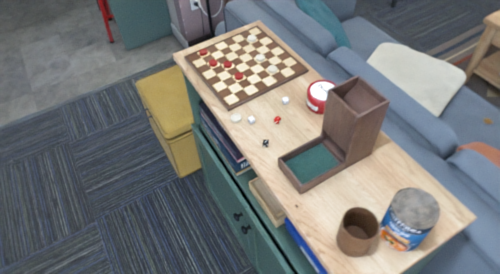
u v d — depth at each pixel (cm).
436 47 253.9
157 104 175.0
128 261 169.7
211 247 171.5
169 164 203.6
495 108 159.5
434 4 287.5
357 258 74.1
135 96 240.6
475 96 164.6
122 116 229.6
